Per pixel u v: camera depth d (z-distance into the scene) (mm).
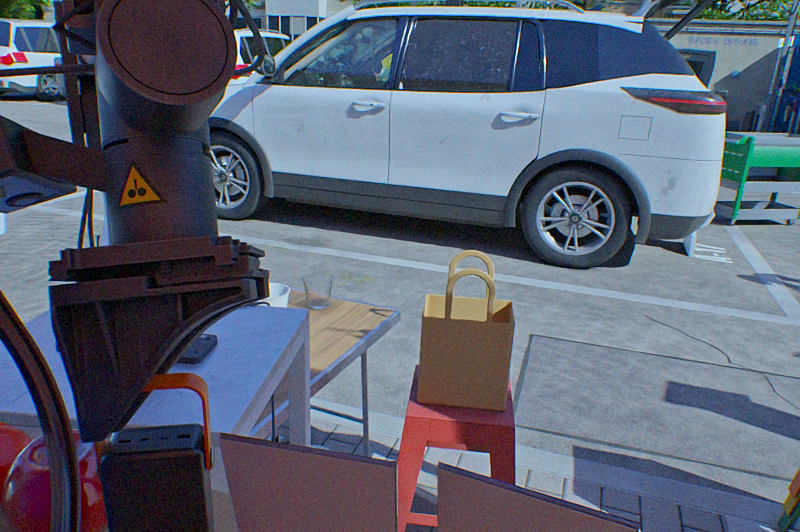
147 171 310
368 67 5474
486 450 1760
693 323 3146
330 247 4105
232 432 651
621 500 1820
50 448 273
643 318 3179
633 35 3600
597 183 3695
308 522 346
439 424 1415
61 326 304
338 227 4599
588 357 2714
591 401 2354
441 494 318
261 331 879
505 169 3847
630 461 2005
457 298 1523
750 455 2067
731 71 11564
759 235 4979
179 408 681
